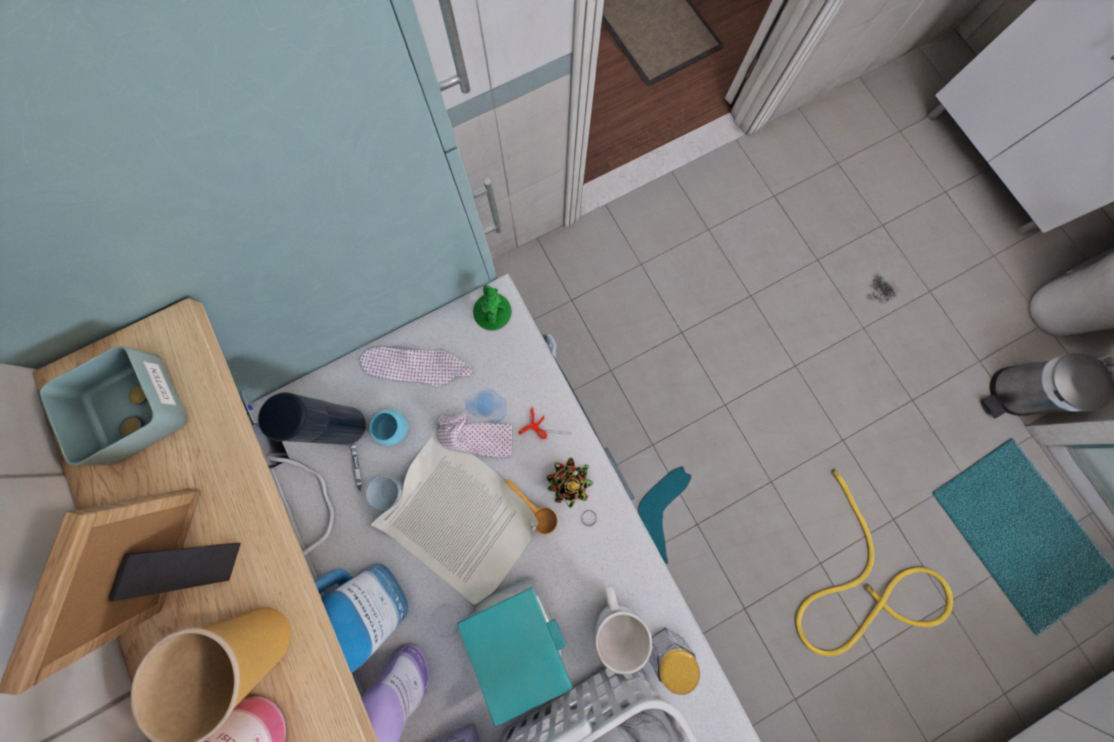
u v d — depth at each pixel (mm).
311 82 411
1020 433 1823
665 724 836
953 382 1862
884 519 1764
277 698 491
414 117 502
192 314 571
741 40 2167
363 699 683
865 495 1781
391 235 674
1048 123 1678
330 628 520
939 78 2125
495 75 1090
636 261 1963
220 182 457
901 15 1796
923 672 1666
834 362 1879
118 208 429
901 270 1951
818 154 2055
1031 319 1909
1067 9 1503
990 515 1759
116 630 437
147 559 436
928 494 1781
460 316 985
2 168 353
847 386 1860
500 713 716
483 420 943
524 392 954
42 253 432
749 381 1866
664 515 1770
